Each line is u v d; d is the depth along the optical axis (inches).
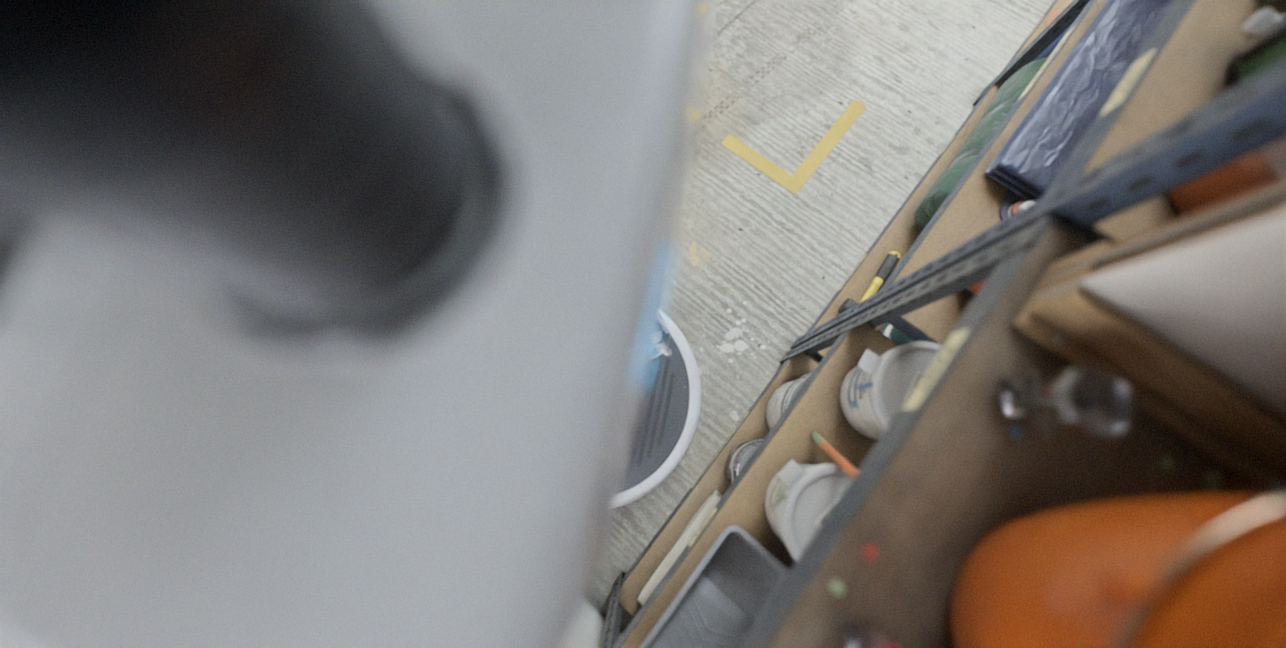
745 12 64.96
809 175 58.30
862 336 34.48
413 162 3.83
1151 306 14.38
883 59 62.38
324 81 2.82
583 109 5.47
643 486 39.95
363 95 3.04
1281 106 12.26
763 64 62.70
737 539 31.14
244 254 3.21
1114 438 16.35
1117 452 16.23
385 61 3.17
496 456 4.51
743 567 30.70
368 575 4.29
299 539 4.38
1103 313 15.11
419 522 4.39
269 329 4.75
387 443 4.56
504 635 4.18
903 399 27.23
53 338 4.94
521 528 4.36
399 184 3.77
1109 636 8.47
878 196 57.35
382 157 3.42
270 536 4.39
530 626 4.29
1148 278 13.74
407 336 4.73
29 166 1.98
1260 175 16.00
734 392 51.83
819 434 32.80
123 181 2.23
